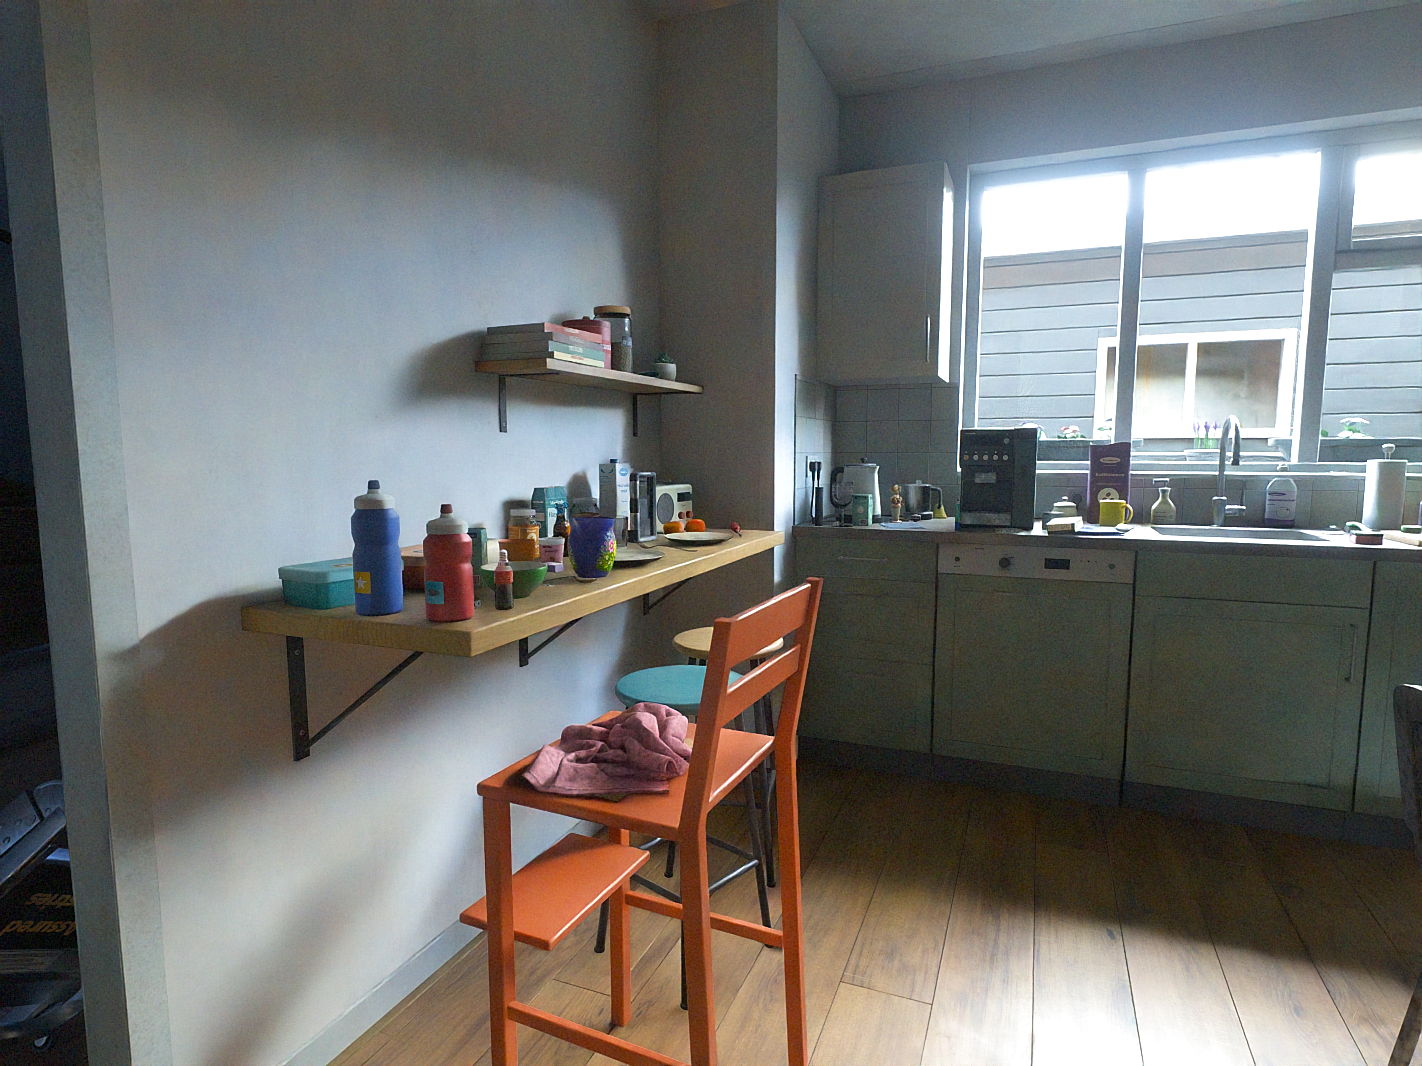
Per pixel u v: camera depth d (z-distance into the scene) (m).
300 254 1.430
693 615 2.835
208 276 1.275
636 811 1.164
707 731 1.074
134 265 1.171
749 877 2.225
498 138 1.925
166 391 1.221
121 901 1.187
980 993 1.750
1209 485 2.898
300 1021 1.497
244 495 1.348
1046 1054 1.573
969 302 3.262
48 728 2.291
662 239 2.735
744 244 2.627
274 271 1.383
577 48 2.225
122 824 1.184
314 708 1.498
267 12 1.351
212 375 1.288
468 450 1.870
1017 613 2.650
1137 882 2.197
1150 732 2.535
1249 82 2.739
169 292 1.220
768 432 2.662
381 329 1.611
